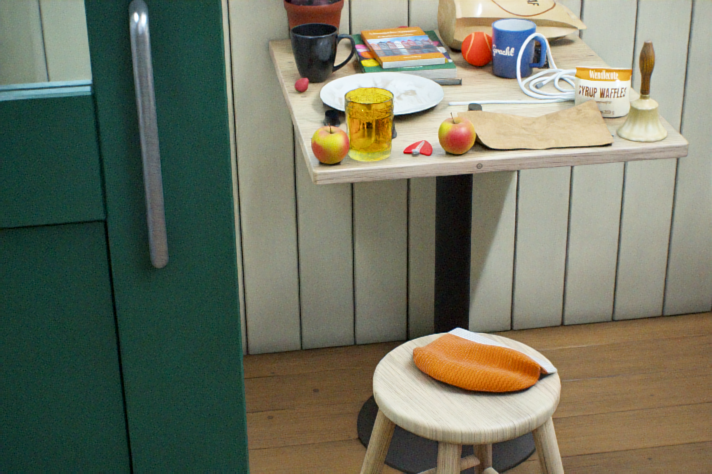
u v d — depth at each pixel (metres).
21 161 1.310
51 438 1.460
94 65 1.281
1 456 1.459
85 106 1.297
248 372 2.947
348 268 2.958
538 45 2.640
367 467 2.181
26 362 1.415
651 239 3.049
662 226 3.039
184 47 1.287
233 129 2.776
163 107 1.310
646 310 3.130
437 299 2.602
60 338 1.409
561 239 3.012
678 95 2.903
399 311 3.025
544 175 2.935
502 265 3.016
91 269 1.381
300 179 2.847
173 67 1.294
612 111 2.261
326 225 2.904
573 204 2.977
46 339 1.407
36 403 1.438
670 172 2.982
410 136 2.206
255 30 2.690
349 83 2.406
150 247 1.318
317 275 2.953
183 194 1.352
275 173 2.831
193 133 1.326
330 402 2.833
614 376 2.914
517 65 2.406
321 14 2.549
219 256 1.389
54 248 1.364
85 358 1.424
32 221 1.339
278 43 2.677
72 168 1.322
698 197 3.022
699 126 2.945
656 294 3.116
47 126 1.299
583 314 3.107
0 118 1.288
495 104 2.339
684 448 2.662
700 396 2.833
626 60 2.848
